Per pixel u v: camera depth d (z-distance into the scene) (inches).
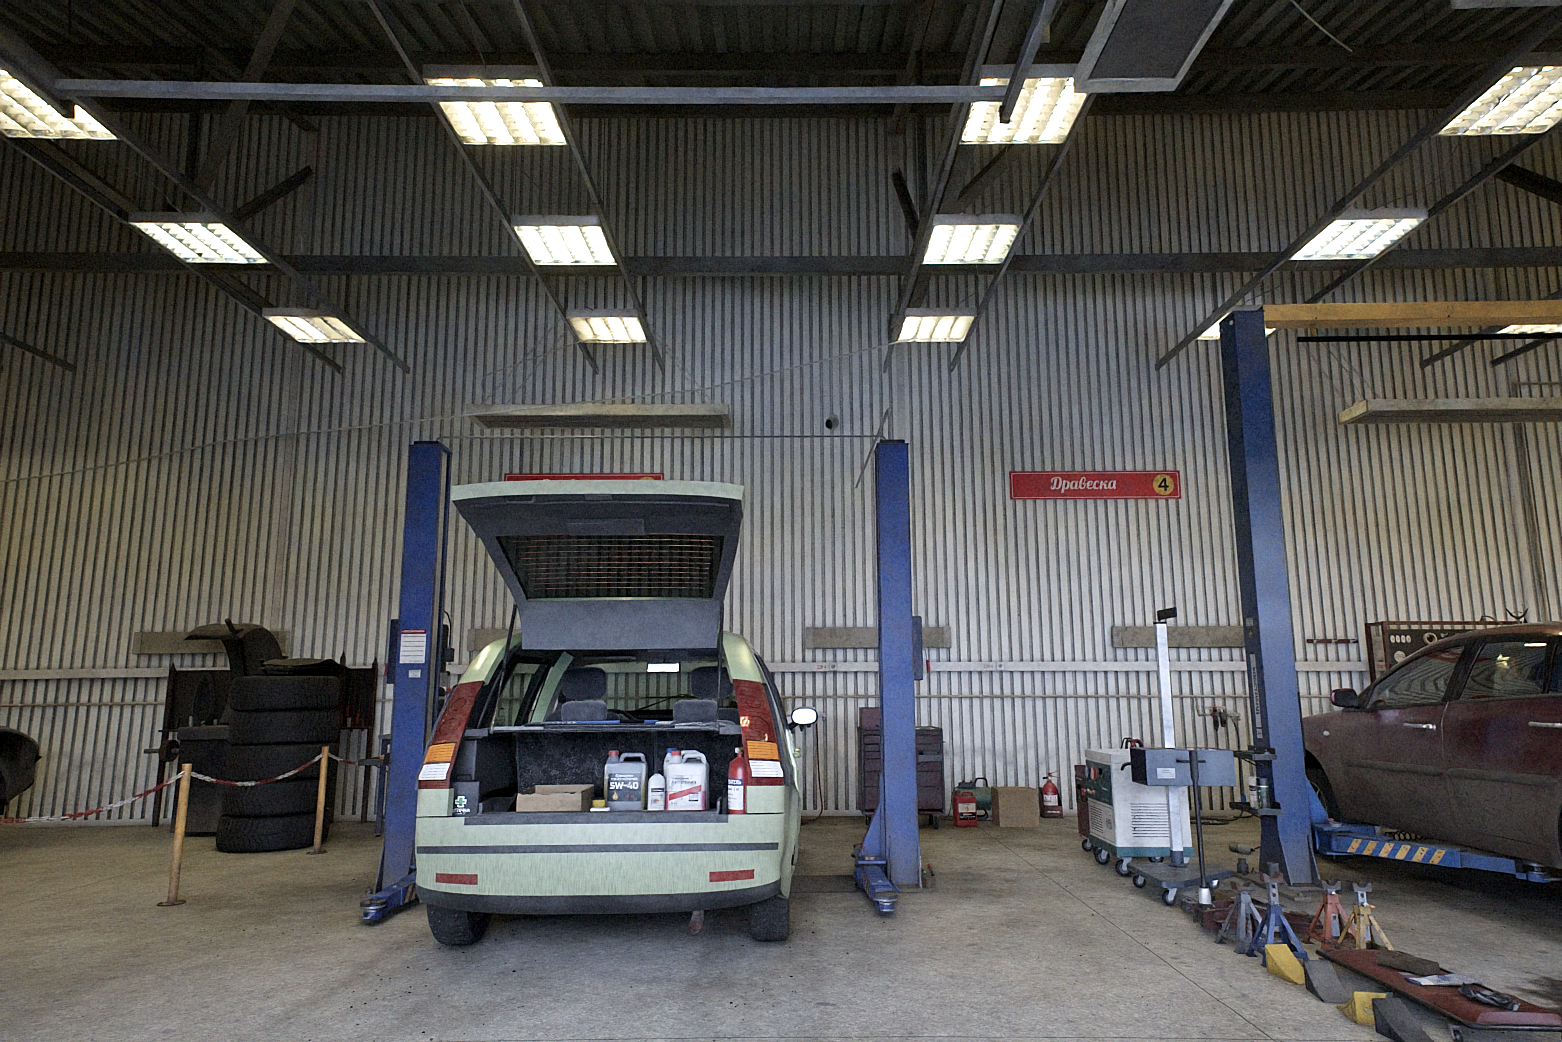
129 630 372.15
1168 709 234.45
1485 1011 131.31
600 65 353.06
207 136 404.93
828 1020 138.69
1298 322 259.00
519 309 393.36
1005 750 365.79
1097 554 378.26
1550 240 398.83
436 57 353.29
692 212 400.41
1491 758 206.68
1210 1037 132.79
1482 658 220.33
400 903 208.49
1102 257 320.65
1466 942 184.65
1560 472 383.96
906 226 400.32
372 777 363.31
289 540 378.30
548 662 216.35
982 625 373.01
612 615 187.68
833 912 205.10
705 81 377.97
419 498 244.71
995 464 383.38
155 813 355.30
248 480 381.55
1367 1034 134.96
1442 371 390.55
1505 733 203.15
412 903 218.25
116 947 185.94
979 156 404.72
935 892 225.00
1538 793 194.43
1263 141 405.88
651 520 172.46
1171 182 402.93
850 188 402.31
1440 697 253.81
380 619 373.05
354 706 362.99
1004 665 368.55
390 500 380.41
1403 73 380.15
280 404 387.23
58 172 233.42
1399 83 393.20
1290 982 157.89
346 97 139.80
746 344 391.23
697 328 392.28
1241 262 320.41
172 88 139.13
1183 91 394.39
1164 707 234.53
